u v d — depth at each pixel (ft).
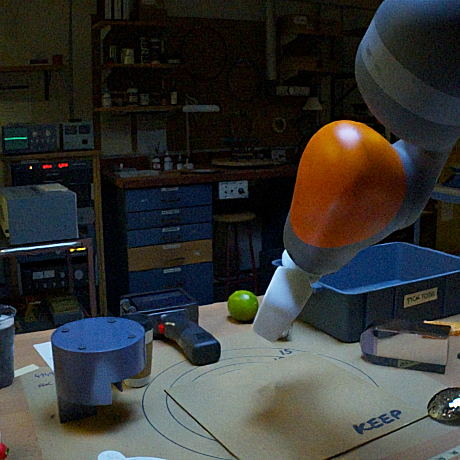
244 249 15.341
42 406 2.939
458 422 2.724
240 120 14.598
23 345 3.730
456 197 9.007
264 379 3.241
